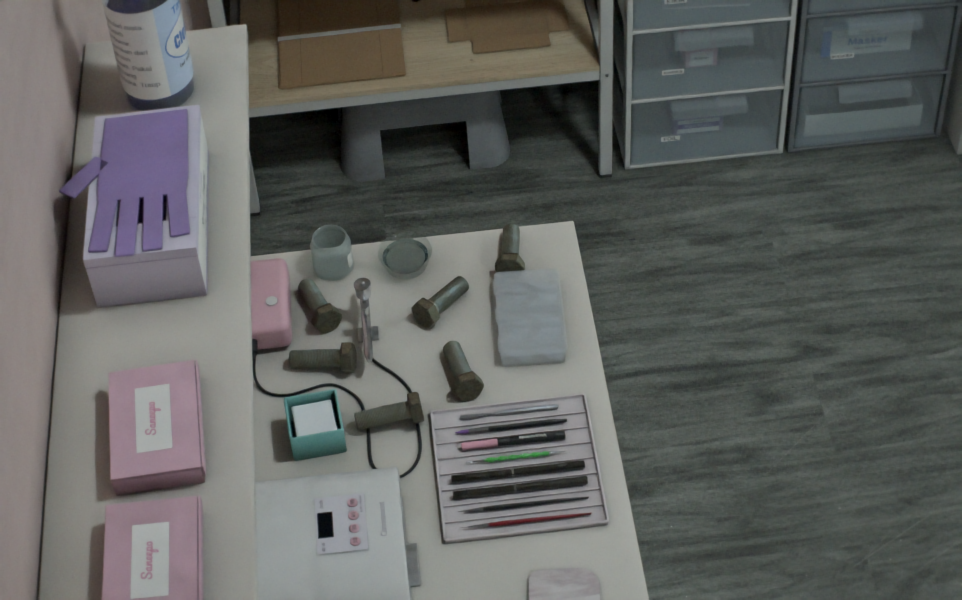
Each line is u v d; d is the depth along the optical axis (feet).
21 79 5.444
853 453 9.970
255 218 11.554
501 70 10.961
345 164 11.749
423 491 6.865
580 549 6.639
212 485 5.134
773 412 10.211
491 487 6.810
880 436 10.044
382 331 7.462
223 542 4.989
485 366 7.298
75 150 6.204
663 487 9.876
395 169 11.816
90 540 5.012
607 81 11.044
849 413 10.175
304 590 6.231
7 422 4.798
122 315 5.629
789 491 9.809
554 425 7.051
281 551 6.304
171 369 5.350
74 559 4.967
